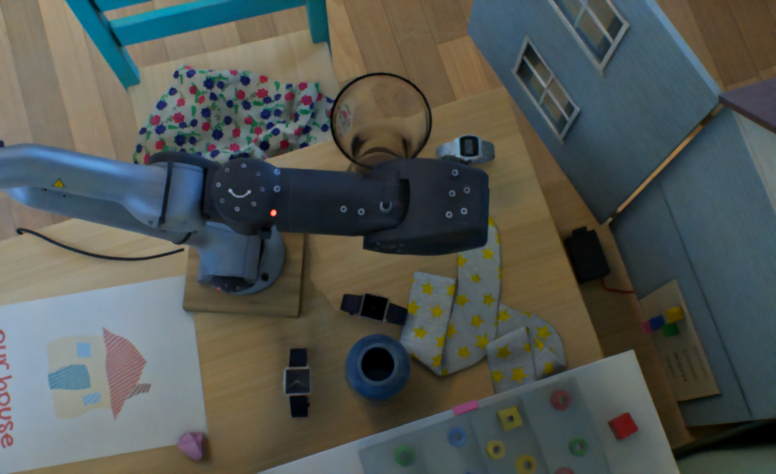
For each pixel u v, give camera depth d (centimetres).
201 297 122.4
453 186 90.3
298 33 165.1
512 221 126.2
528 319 122.8
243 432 120.1
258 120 160.9
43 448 119.7
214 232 108.9
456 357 121.7
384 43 209.8
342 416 120.5
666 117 108.9
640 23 102.6
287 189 92.1
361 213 91.5
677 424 141.5
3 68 209.0
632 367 105.2
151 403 120.9
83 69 208.8
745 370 113.2
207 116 160.5
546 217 126.3
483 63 208.6
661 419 141.7
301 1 150.2
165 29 148.1
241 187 91.6
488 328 122.2
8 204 201.8
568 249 146.3
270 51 164.3
